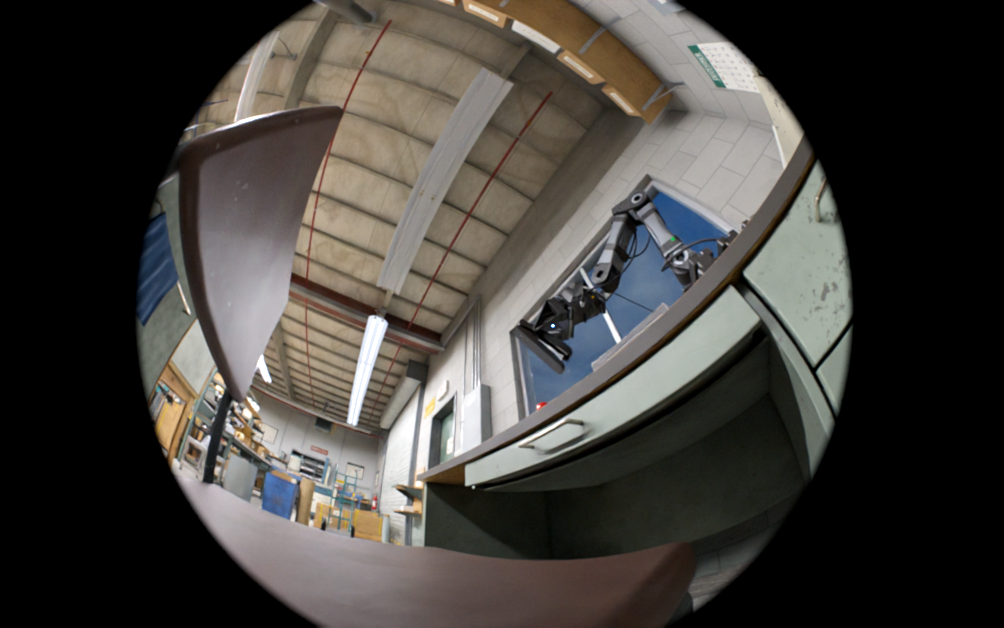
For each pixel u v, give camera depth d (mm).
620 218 612
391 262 2425
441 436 3258
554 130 2422
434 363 4434
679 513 481
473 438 1916
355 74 1694
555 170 2781
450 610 58
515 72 1919
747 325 172
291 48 1077
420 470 3010
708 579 244
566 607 54
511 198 3042
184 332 678
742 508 301
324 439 6927
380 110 2103
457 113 1537
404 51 1612
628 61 877
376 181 2732
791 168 105
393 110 2133
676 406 301
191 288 88
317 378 5837
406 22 1318
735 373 213
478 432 1886
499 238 3438
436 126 2345
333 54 1399
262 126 85
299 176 195
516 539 797
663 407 292
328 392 6291
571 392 374
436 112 2224
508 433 474
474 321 3148
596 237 1697
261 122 84
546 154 2639
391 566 128
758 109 413
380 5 1040
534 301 2129
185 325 684
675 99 1005
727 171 751
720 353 195
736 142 674
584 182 2060
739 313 185
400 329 3825
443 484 856
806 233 104
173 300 541
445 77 1926
